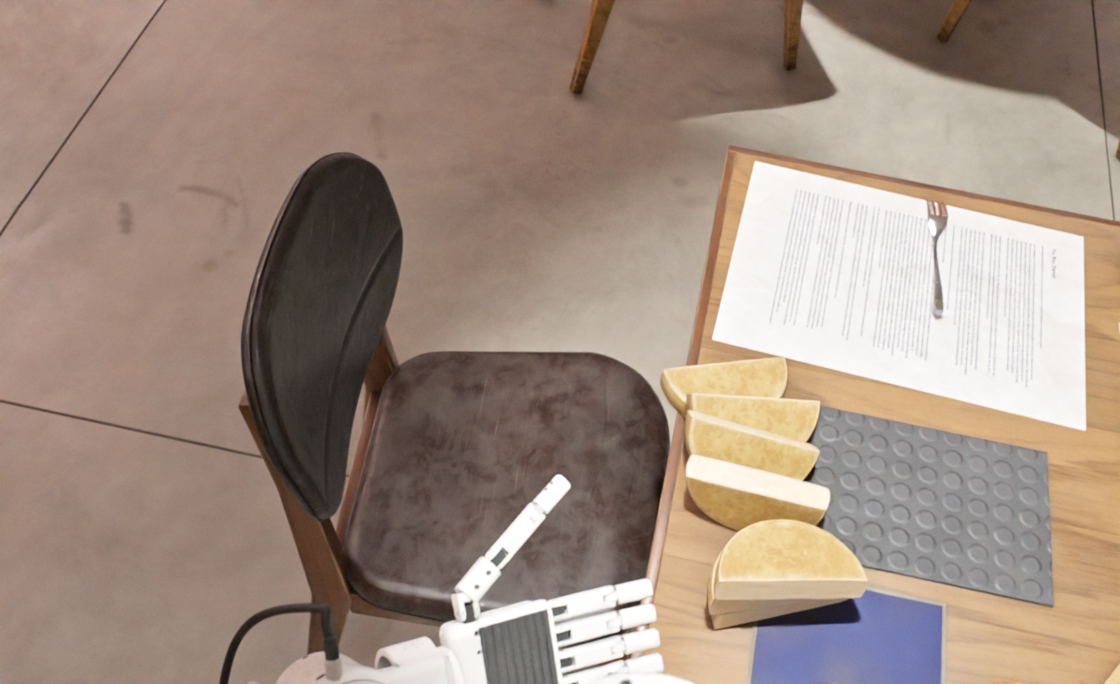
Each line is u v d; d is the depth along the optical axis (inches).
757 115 105.26
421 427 61.00
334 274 52.05
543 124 102.31
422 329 87.72
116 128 97.86
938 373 51.39
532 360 63.88
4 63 101.53
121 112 99.05
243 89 101.95
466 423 61.28
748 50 110.73
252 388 44.33
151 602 73.15
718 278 53.72
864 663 42.84
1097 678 43.34
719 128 103.81
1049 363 52.23
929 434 49.19
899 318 53.12
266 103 101.12
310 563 55.16
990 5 118.14
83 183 93.85
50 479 77.74
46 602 72.61
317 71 104.12
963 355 52.11
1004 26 116.20
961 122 106.91
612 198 97.55
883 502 47.00
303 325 48.91
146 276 88.67
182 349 84.89
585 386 62.98
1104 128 108.13
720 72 108.46
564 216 95.87
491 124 101.78
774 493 43.77
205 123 99.05
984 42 114.38
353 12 109.46
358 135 99.65
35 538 75.12
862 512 46.64
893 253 55.54
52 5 106.65
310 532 53.02
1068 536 46.92
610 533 57.72
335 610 58.61
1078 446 49.63
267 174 96.06
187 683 70.27
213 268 89.65
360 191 53.54
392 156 98.46
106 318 86.02
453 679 32.08
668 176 99.65
